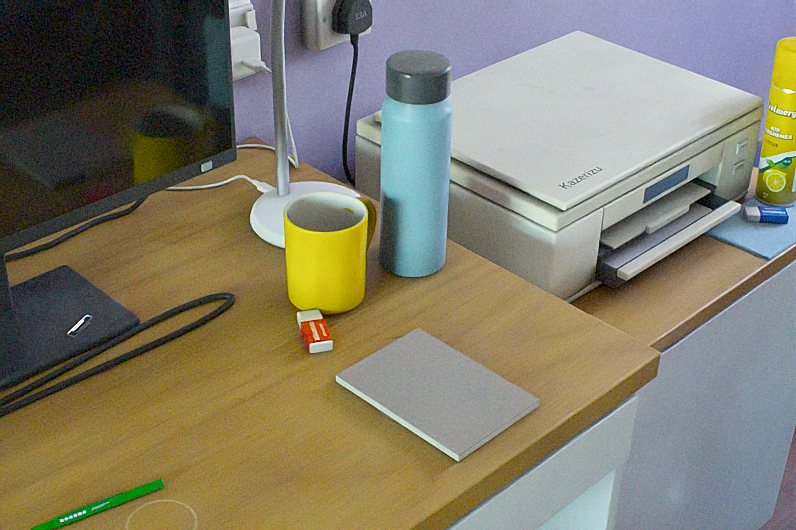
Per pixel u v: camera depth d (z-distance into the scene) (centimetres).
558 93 157.4
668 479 157.8
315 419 107.1
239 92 147.1
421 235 123.2
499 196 139.3
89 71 107.7
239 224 134.0
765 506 190.5
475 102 154.6
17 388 109.6
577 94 157.3
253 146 148.8
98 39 107.0
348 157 165.7
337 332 117.8
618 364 114.7
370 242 125.2
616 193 141.1
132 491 98.2
